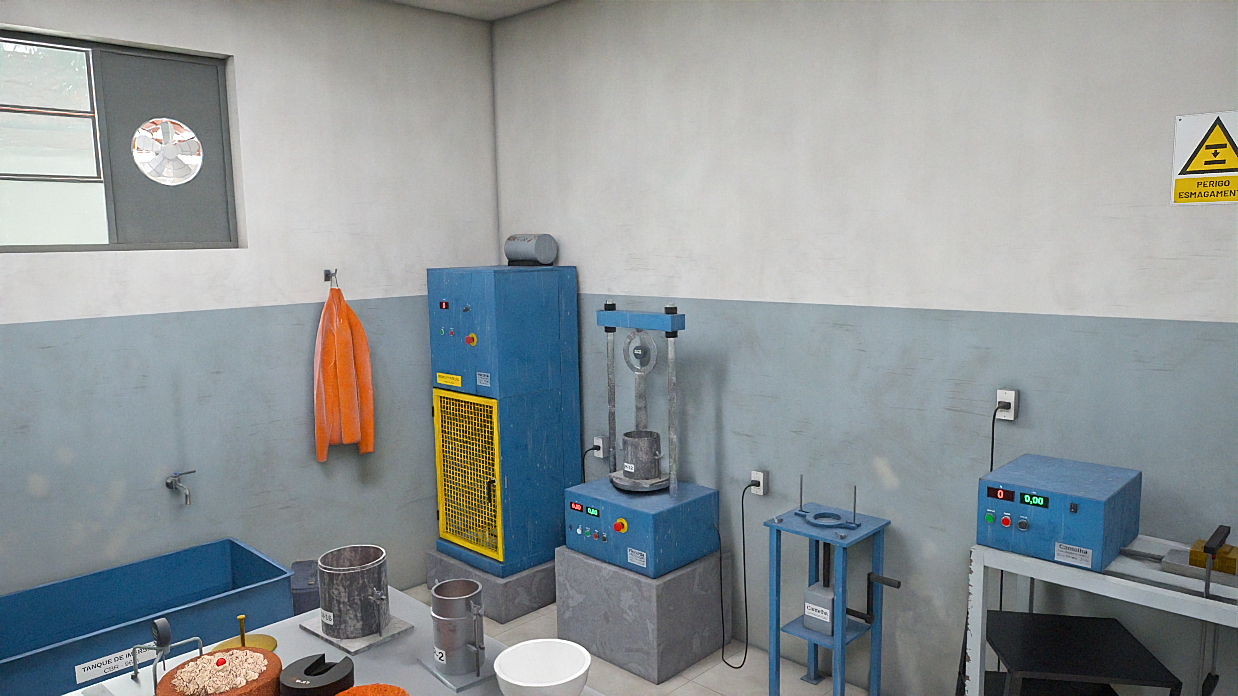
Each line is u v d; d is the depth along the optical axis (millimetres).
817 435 3338
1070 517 2281
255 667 1811
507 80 4412
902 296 3031
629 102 3839
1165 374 2491
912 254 2989
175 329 3457
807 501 3402
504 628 3892
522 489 4003
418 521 4367
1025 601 2744
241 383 3665
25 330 3090
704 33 3511
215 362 3580
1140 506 2573
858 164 3095
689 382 3767
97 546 3313
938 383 2973
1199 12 2343
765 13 3299
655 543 3353
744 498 3622
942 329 2942
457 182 4379
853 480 3247
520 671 1786
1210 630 2480
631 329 3981
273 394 3770
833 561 3348
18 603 3104
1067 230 2633
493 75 4487
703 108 3555
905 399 3065
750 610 3664
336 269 3836
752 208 3437
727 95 3464
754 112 3382
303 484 3903
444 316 4091
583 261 4159
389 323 4158
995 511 2420
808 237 3272
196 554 3544
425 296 4294
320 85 3816
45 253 3116
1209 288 2394
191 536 3564
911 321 3018
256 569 3457
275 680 1803
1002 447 2842
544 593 4101
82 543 3275
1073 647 2466
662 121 3717
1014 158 2719
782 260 3364
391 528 4255
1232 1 2290
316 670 1845
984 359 2853
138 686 1876
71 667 2723
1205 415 2433
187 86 3524
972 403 2897
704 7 3497
